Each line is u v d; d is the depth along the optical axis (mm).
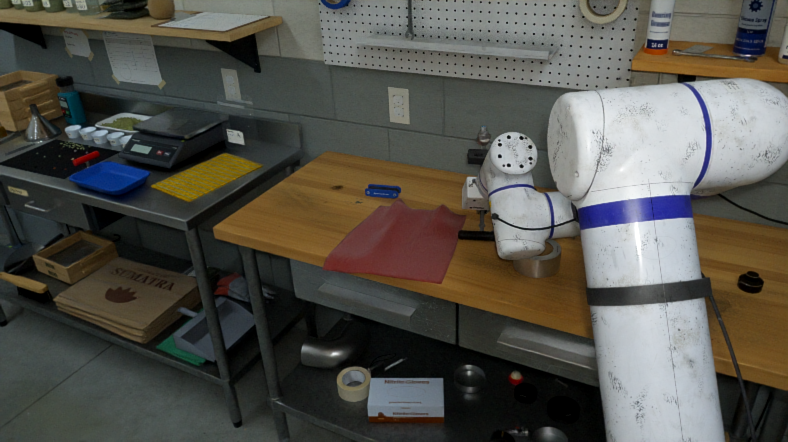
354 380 2187
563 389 2105
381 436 1971
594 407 2029
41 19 2270
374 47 1948
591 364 1375
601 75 1662
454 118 1956
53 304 2663
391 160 2144
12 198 2295
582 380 1434
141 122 2321
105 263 2902
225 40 1905
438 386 2047
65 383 2578
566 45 1670
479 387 2107
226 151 2295
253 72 2258
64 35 2657
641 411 703
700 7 1506
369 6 1893
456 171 2040
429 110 1985
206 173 2121
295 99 2222
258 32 2166
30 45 2800
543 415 2011
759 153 733
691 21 1528
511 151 1306
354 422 2027
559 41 1674
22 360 2718
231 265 2829
